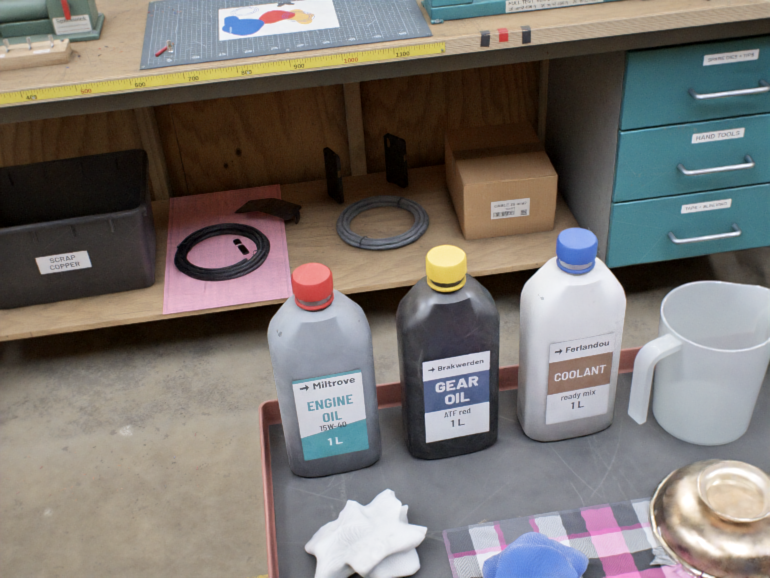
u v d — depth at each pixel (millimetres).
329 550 873
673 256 2332
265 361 2488
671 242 2306
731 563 847
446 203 2639
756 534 857
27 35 1940
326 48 1826
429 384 931
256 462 2207
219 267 2458
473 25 1875
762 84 2065
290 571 899
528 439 1015
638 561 884
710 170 2148
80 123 2892
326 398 924
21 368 2524
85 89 1787
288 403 925
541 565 841
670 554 878
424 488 970
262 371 2458
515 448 1006
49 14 1906
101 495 2155
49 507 2136
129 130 2928
